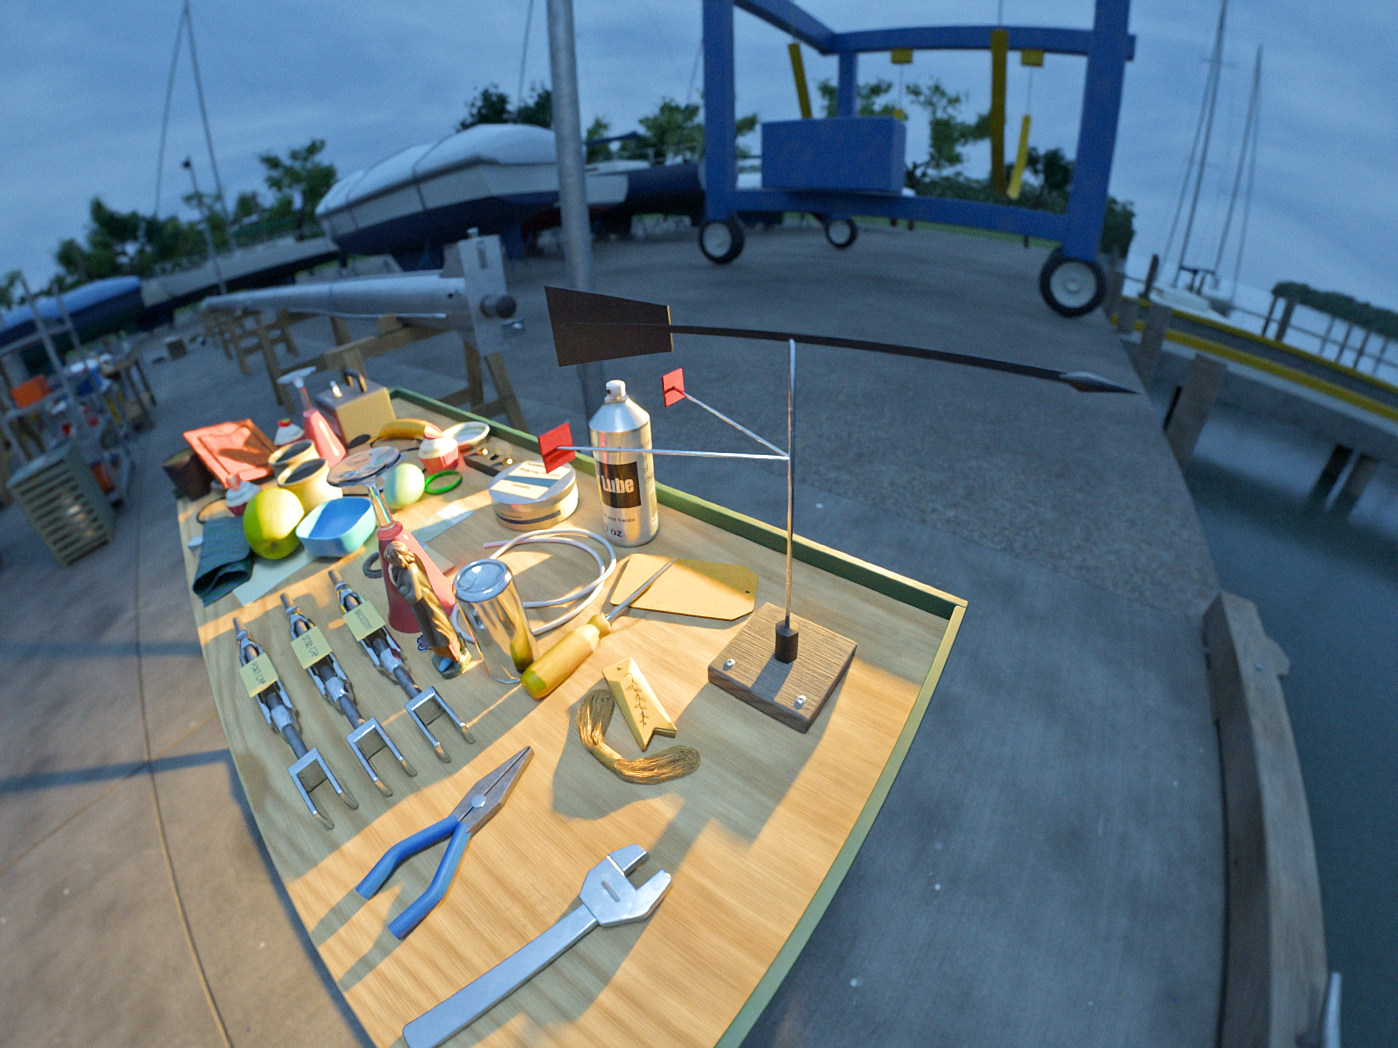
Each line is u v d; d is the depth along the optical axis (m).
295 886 0.256
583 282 2.048
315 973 0.692
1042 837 0.952
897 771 0.327
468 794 0.327
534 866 0.295
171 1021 0.506
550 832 0.317
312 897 0.252
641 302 0.327
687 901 0.279
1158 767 1.035
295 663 0.434
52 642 1.346
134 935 0.620
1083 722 1.199
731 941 0.257
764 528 0.581
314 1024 0.606
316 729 0.372
